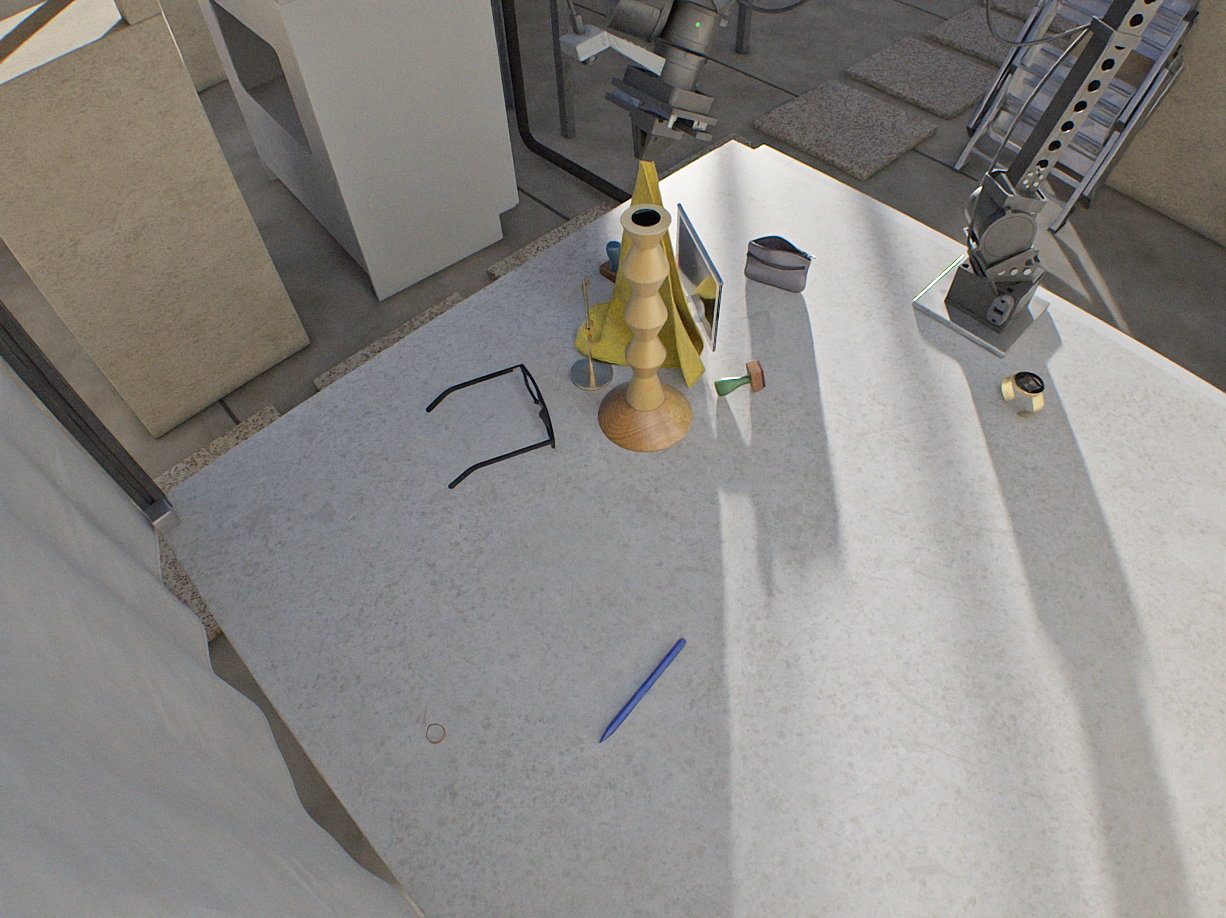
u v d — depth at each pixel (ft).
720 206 3.990
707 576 2.686
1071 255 7.405
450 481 2.961
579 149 8.692
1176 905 1.959
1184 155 7.307
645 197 2.749
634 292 2.581
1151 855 2.052
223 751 1.836
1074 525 2.761
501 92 6.581
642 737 2.352
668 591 2.655
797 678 2.451
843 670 2.462
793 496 2.878
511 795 2.252
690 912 2.043
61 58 4.066
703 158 4.276
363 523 2.854
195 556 2.780
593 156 8.591
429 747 2.344
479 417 3.153
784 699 2.411
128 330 5.467
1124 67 7.255
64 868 0.667
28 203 4.416
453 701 2.434
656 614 2.604
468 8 5.807
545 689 2.453
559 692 2.446
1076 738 2.285
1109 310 6.906
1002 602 2.585
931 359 3.290
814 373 3.253
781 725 2.360
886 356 3.306
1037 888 2.027
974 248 3.029
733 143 4.368
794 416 3.113
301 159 6.715
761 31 10.570
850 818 2.181
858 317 3.457
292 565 2.750
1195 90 6.845
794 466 2.962
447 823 2.204
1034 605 2.572
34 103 4.101
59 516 1.828
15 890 0.564
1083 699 2.360
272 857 1.364
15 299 7.504
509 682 2.470
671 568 2.709
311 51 5.229
